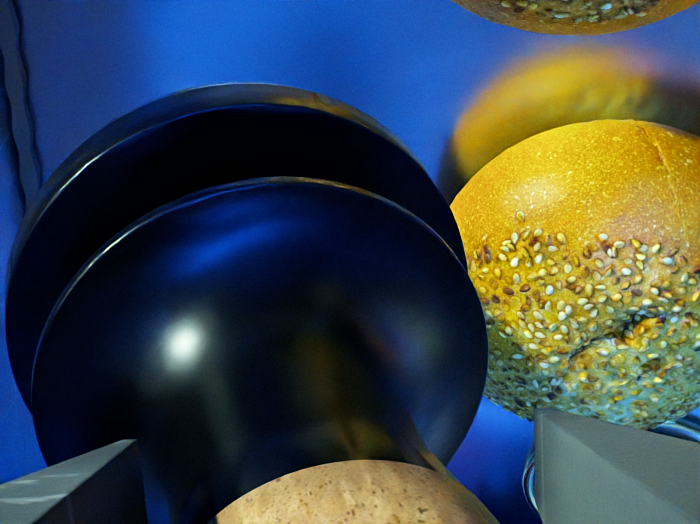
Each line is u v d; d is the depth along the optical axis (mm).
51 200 167
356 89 270
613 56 259
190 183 170
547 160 257
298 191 155
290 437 133
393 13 257
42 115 282
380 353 156
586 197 252
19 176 290
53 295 173
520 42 259
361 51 264
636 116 268
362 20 259
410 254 162
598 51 258
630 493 103
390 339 159
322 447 130
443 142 277
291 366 146
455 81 266
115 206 169
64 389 159
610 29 226
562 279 255
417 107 272
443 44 261
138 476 133
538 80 264
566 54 260
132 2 261
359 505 119
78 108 280
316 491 122
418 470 128
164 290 154
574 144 256
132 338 155
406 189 178
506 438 340
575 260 253
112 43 268
